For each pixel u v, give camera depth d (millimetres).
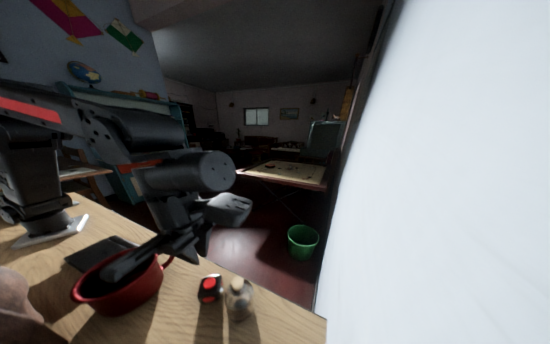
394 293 125
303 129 4217
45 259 288
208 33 1887
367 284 182
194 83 4036
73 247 318
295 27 1728
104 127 123
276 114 4365
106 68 1359
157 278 236
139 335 188
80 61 1224
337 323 262
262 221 1332
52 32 1086
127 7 1390
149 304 221
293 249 906
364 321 165
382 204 198
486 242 68
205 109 4748
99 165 1462
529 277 53
